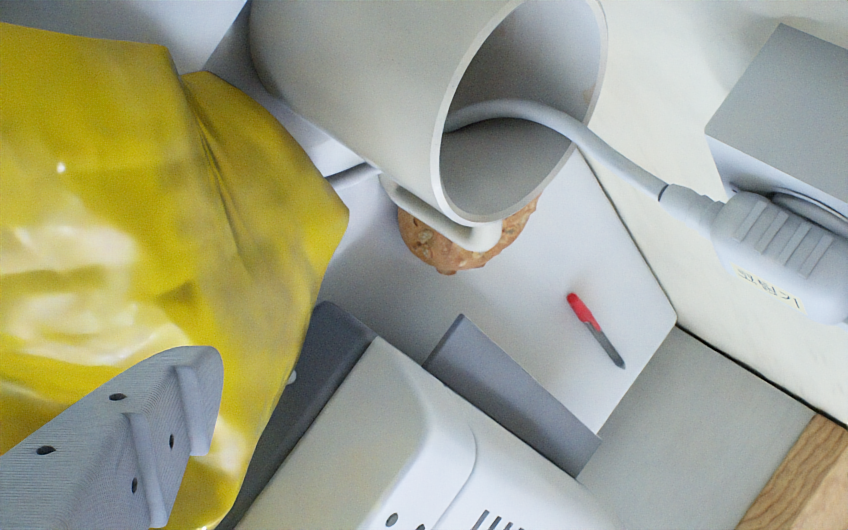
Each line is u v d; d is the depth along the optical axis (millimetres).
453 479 432
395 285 495
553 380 675
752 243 303
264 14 345
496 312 578
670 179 513
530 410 574
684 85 398
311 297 369
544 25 358
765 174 302
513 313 593
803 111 296
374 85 315
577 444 648
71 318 279
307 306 366
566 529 560
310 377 433
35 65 248
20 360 289
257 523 418
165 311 288
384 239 471
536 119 361
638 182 339
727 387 792
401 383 415
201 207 292
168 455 109
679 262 649
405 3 311
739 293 619
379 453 408
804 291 296
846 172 285
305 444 423
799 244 297
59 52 249
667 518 775
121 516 100
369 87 317
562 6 343
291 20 337
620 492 796
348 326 436
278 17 341
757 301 608
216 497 328
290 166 354
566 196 571
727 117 305
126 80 261
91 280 275
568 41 354
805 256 295
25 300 274
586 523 589
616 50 412
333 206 373
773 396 777
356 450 413
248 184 335
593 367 712
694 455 784
